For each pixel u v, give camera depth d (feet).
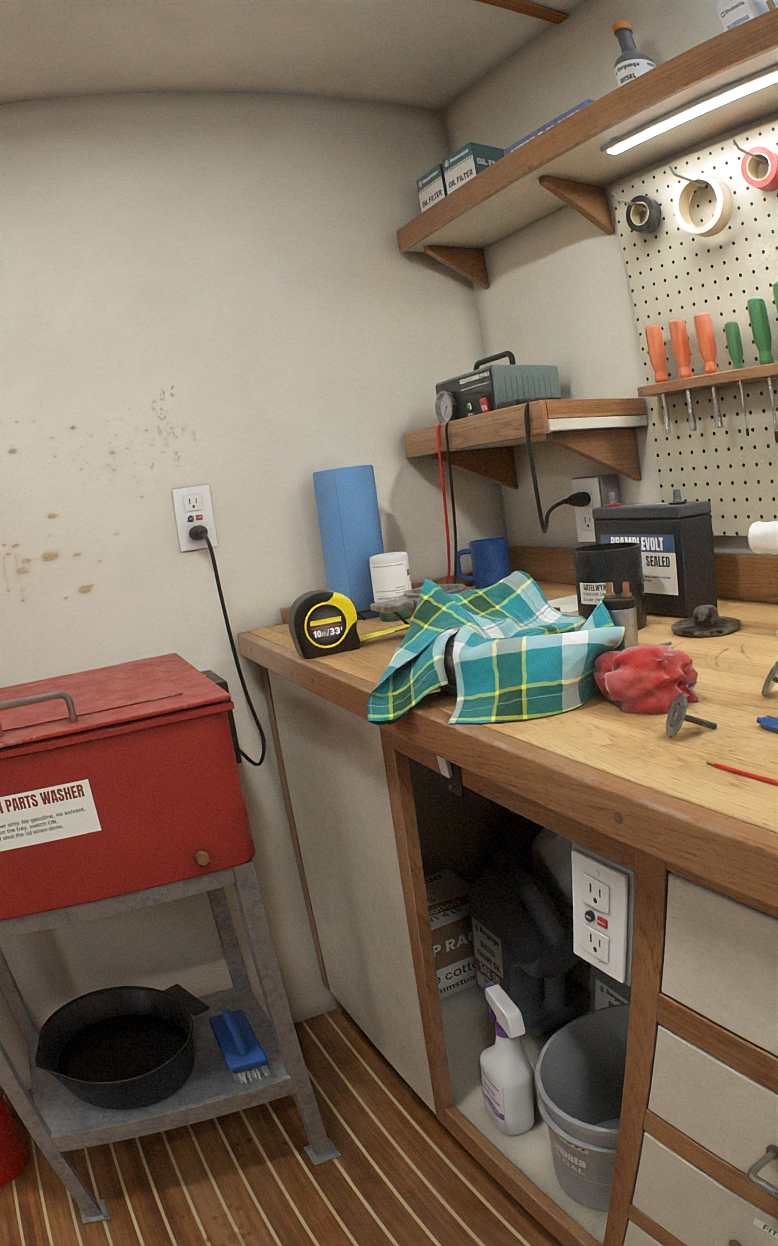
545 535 4.956
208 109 4.109
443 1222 2.874
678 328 3.294
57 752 2.756
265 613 4.609
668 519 3.269
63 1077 3.064
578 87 3.615
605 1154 2.302
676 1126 1.672
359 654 3.482
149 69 3.618
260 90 4.208
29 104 3.568
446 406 4.545
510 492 5.218
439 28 3.629
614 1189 1.976
